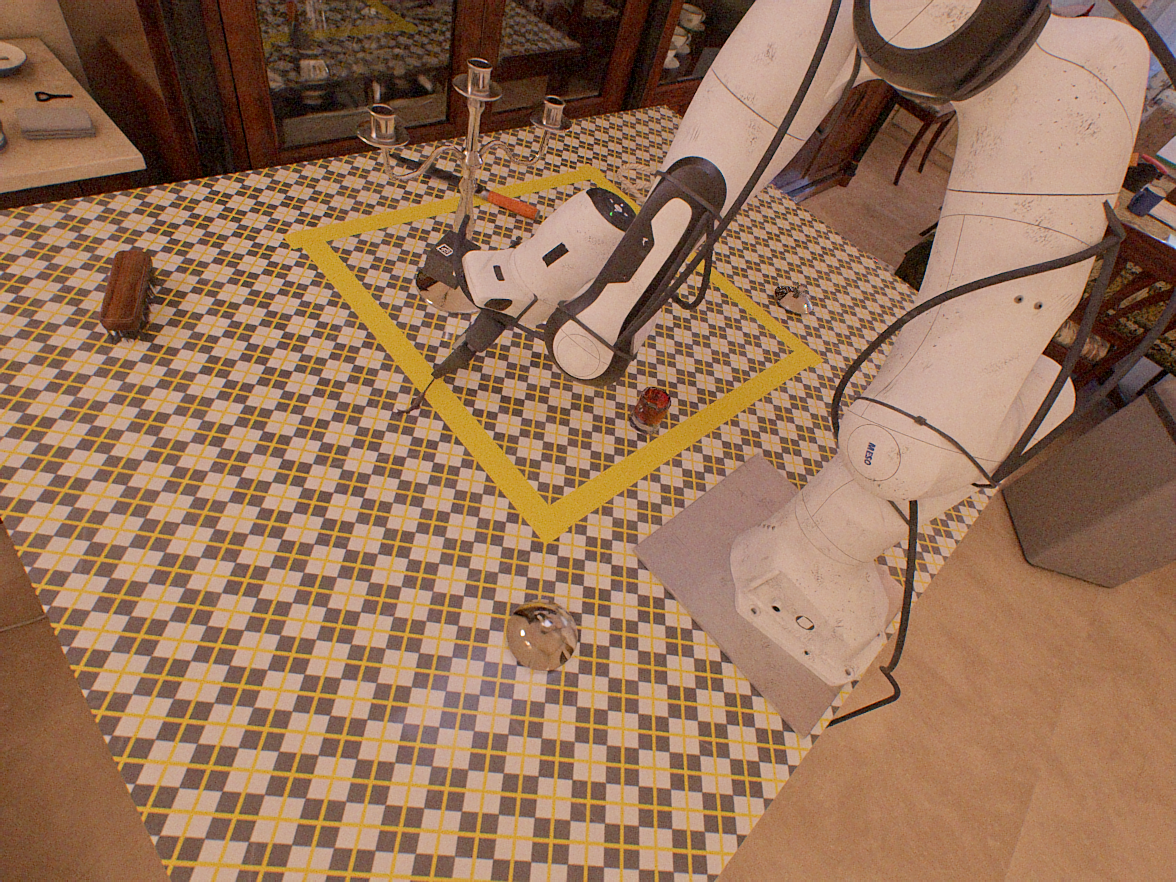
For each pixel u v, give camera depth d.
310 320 0.866
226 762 0.535
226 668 0.579
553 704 0.636
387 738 0.578
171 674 0.564
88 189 1.045
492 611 0.679
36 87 1.073
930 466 0.460
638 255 0.559
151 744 0.529
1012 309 0.445
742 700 0.693
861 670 0.736
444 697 0.613
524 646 0.646
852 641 0.695
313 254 0.948
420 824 0.545
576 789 0.594
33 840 1.088
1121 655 2.026
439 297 0.945
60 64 1.131
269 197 1.002
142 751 0.525
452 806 0.559
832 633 0.702
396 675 0.614
